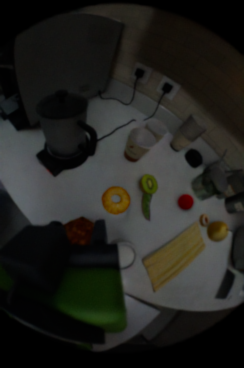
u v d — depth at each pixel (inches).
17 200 8.84
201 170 18.37
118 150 14.68
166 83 13.36
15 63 4.29
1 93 59.75
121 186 12.63
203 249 11.35
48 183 10.54
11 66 4.40
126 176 13.34
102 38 8.26
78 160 10.85
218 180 11.44
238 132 11.60
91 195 11.31
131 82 17.08
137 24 7.21
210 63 7.57
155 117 19.56
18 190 9.25
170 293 8.42
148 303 11.53
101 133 15.22
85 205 10.73
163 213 12.58
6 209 33.89
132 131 12.39
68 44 6.58
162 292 8.39
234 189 13.12
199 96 12.49
